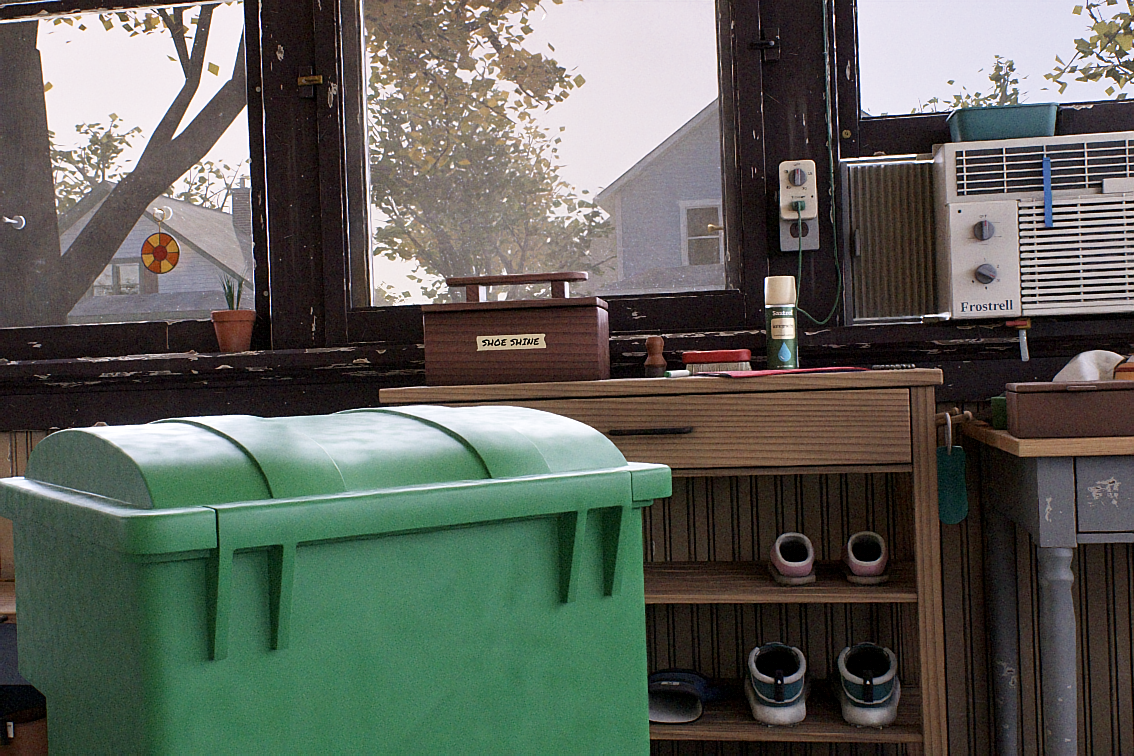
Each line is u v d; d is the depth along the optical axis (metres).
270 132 2.543
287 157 2.537
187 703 0.923
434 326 2.149
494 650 1.070
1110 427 1.737
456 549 1.051
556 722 1.104
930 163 2.381
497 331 2.136
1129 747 2.269
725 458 1.956
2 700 2.628
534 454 1.123
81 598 1.057
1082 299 2.151
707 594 1.981
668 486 1.143
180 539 0.891
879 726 1.965
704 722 2.041
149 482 0.943
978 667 2.313
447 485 1.024
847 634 2.355
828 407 1.928
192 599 0.927
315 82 2.494
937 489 1.914
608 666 1.137
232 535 0.911
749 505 2.383
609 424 1.987
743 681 2.285
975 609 2.314
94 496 1.050
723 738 1.977
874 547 2.175
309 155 2.529
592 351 2.117
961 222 2.183
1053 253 2.157
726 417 1.955
